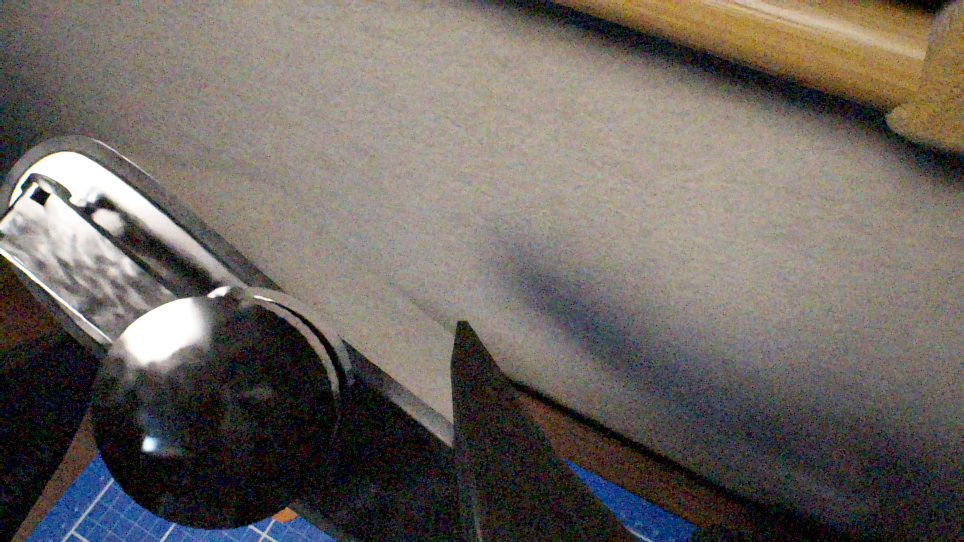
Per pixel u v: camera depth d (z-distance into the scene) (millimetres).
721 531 241
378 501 92
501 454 61
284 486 72
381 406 91
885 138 156
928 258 178
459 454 74
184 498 71
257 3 240
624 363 324
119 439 70
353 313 109
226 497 71
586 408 401
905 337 207
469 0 187
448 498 93
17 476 84
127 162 87
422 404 92
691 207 209
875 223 177
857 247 187
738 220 203
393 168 286
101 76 370
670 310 264
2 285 431
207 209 94
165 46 303
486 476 58
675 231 223
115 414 70
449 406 101
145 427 69
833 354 233
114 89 376
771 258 209
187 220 87
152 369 69
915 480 273
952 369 208
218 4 253
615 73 181
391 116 254
